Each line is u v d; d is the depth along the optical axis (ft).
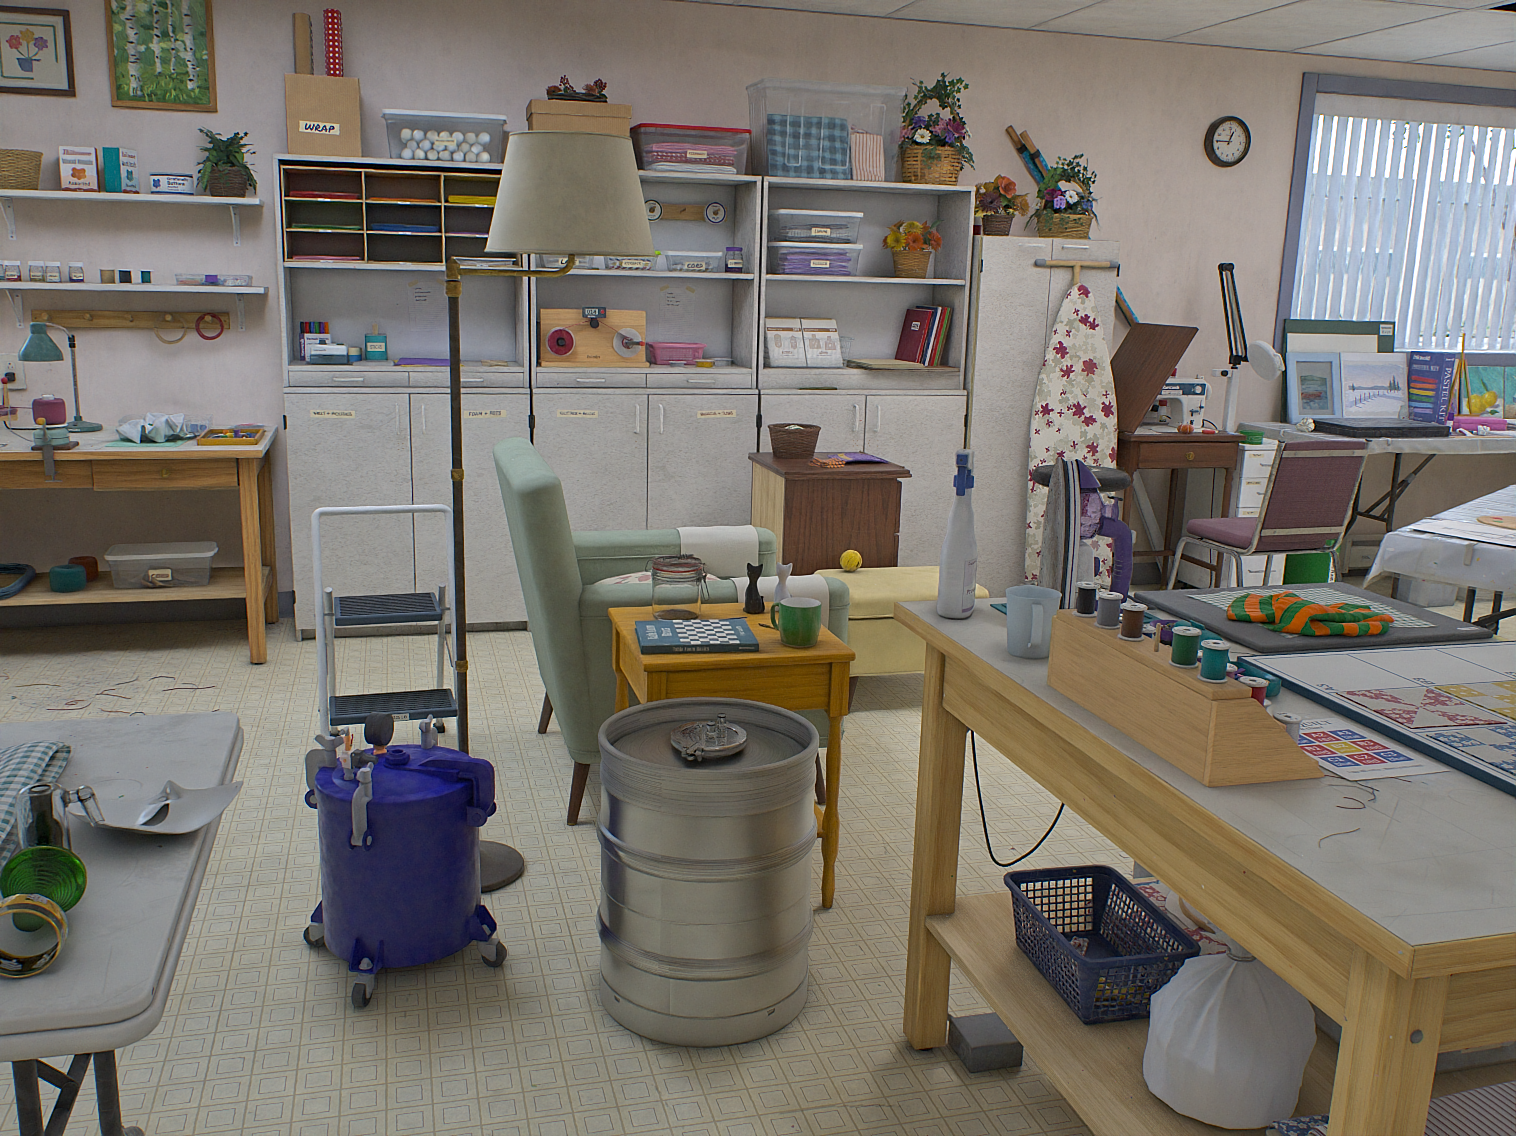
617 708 9.922
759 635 9.216
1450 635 6.765
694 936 7.452
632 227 8.169
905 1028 7.692
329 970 8.316
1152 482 19.351
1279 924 4.396
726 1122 6.939
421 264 15.014
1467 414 19.486
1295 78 18.503
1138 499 19.108
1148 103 18.012
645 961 7.547
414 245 15.906
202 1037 7.556
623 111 15.227
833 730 9.023
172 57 14.798
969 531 6.903
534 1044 7.588
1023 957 6.956
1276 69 18.397
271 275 15.609
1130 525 19.416
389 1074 7.265
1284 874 4.109
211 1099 6.999
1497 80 19.363
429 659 14.928
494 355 16.442
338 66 14.567
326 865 8.046
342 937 8.053
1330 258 19.539
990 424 17.036
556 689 10.336
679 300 16.890
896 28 16.886
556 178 7.948
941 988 7.516
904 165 16.709
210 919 8.912
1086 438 17.042
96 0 14.509
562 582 9.992
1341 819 4.458
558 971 8.386
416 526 15.480
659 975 7.545
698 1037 7.585
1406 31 16.613
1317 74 18.517
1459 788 4.765
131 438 13.927
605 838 7.660
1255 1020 5.511
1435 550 10.892
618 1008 7.795
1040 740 6.014
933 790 7.211
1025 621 6.200
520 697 13.703
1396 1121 3.955
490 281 16.230
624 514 16.103
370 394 15.013
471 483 15.536
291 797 10.981
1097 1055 6.089
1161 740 4.992
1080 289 16.720
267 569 15.785
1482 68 19.149
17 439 14.077
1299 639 6.571
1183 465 17.327
